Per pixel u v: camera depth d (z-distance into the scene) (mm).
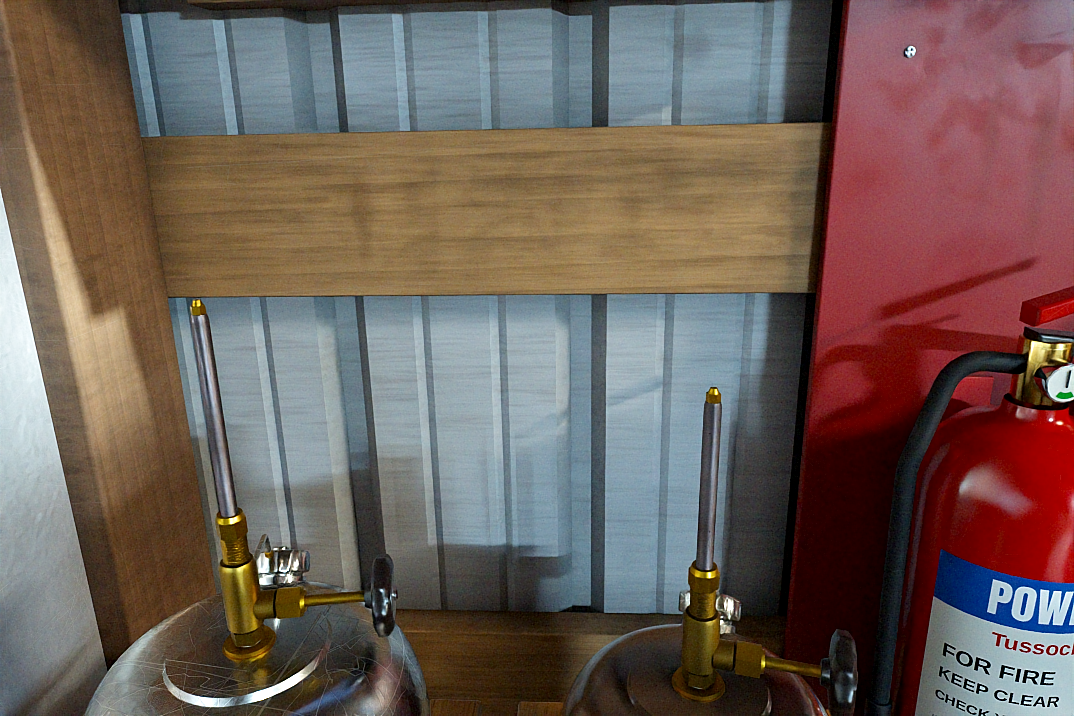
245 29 652
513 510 773
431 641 780
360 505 803
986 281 627
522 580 796
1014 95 584
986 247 619
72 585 597
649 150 625
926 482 570
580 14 650
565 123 672
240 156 646
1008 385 652
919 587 585
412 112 666
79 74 564
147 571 652
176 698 313
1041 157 596
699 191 632
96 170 584
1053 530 507
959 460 548
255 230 664
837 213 618
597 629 775
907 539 579
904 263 627
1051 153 595
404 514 782
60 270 543
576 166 632
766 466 742
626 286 659
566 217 645
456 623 789
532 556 787
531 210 645
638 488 757
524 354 723
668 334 711
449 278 667
